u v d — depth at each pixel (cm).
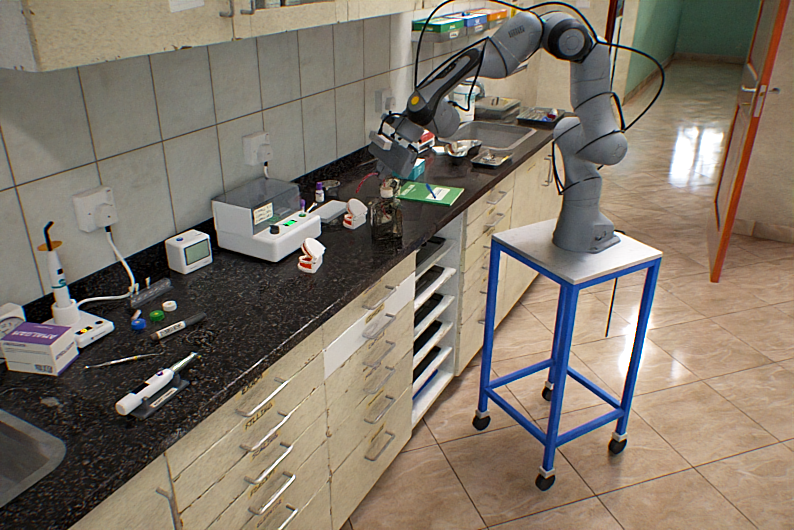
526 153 271.2
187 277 168.3
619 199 474.4
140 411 118.9
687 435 245.8
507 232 214.7
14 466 123.7
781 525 207.9
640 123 678.4
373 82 252.5
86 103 145.6
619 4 1082.1
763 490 221.2
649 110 732.5
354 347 175.1
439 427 248.9
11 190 134.8
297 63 208.6
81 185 149.0
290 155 215.9
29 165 137.0
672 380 276.9
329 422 171.9
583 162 196.4
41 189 140.6
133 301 153.8
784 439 244.3
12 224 136.6
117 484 106.7
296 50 206.7
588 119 183.3
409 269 195.9
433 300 241.2
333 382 169.0
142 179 164.0
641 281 358.5
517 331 311.1
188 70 169.5
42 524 96.7
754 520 209.6
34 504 100.1
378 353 189.4
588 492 219.8
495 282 219.5
